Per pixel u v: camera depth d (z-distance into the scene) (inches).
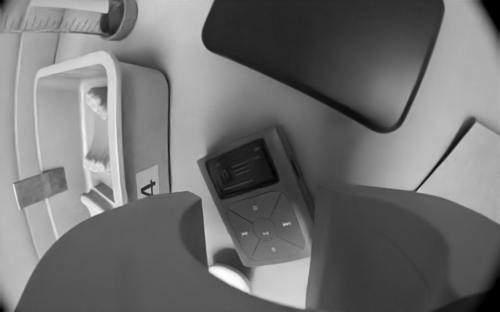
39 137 6.26
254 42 4.37
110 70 3.95
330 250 2.82
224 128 5.57
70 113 7.17
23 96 7.61
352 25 3.57
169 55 5.78
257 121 5.22
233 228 5.38
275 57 4.28
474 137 3.13
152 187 5.71
